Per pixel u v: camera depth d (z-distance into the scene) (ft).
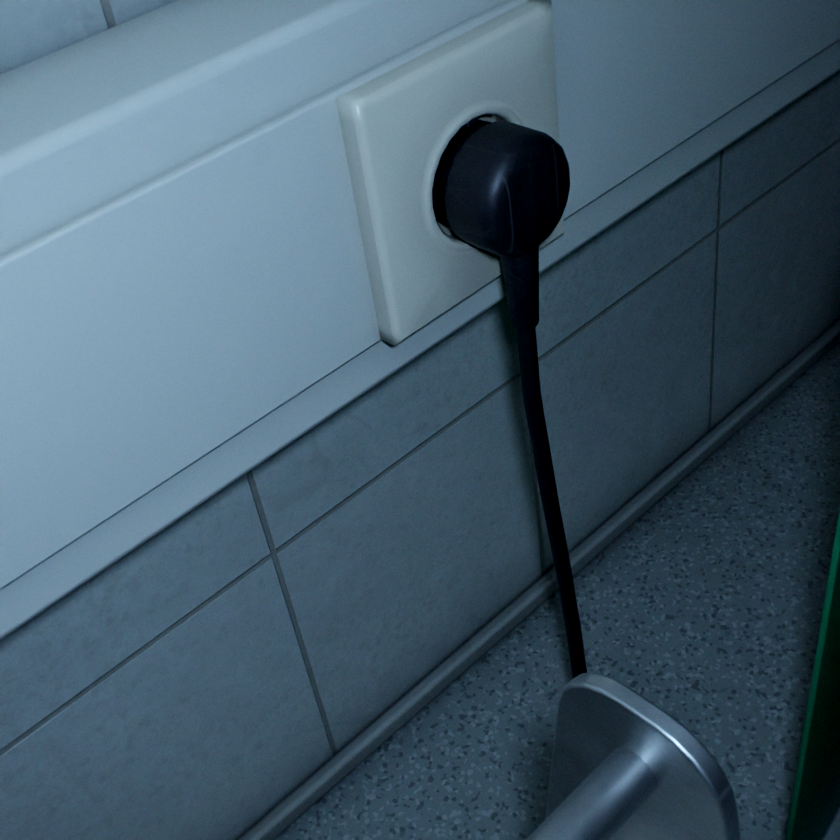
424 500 1.664
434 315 1.169
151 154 0.914
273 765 1.670
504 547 1.869
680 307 1.950
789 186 2.044
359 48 1.017
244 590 1.471
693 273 1.934
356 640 1.687
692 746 0.741
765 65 1.468
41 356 0.904
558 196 1.100
